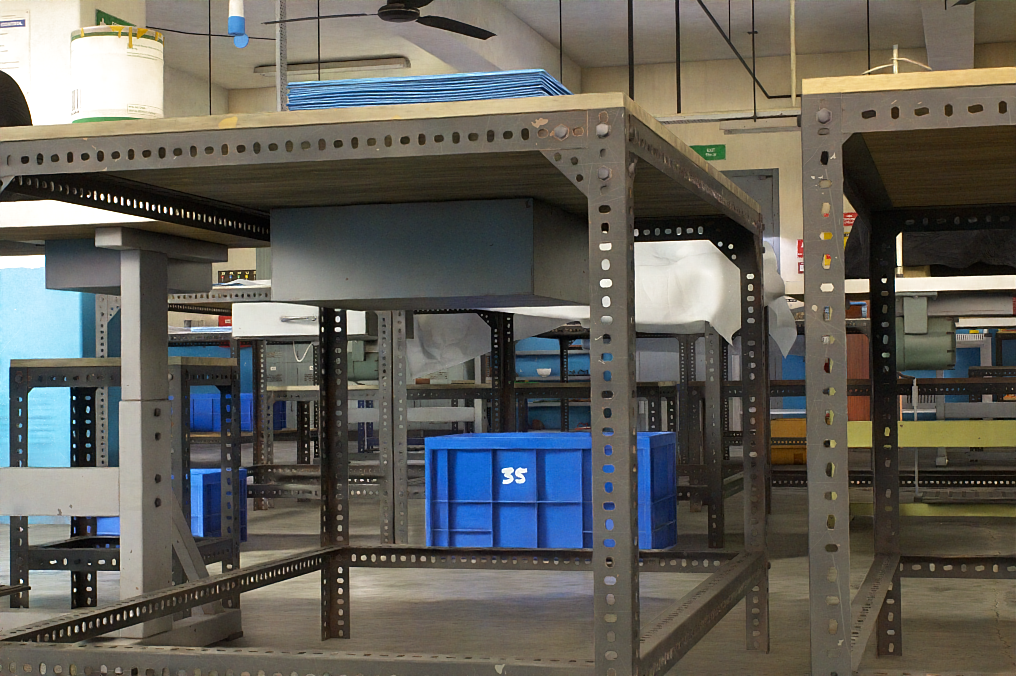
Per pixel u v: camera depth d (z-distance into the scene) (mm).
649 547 4347
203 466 9919
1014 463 9103
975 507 5308
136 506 2795
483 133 1804
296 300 2691
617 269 1761
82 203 2276
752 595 2928
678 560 2961
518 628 3219
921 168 2315
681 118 9344
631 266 1785
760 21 12384
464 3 10842
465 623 3295
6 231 2811
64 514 2833
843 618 1679
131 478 2799
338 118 1847
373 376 9617
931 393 5815
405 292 2644
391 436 4960
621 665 1750
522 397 6201
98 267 2957
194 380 3332
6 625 3014
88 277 2962
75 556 3304
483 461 4480
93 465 3619
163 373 2883
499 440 4457
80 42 2050
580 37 12879
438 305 2914
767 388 5894
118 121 1915
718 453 4713
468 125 1809
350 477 6377
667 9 11946
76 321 5832
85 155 2082
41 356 5863
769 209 13703
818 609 1686
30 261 5883
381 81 1927
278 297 2698
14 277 5898
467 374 13967
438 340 6241
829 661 1682
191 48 13112
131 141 1910
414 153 1823
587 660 1793
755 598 3617
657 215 2926
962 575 2823
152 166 1903
